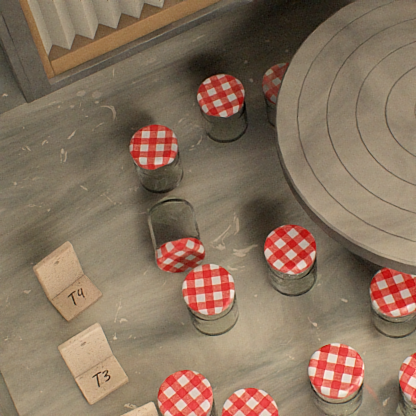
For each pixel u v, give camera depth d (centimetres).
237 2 118.1
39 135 118.2
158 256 105.1
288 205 110.4
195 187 112.7
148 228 110.9
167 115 117.6
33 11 109.0
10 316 107.8
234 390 101.4
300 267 100.7
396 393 99.5
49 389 103.5
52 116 119.2
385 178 96.0
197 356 103.4
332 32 104.6
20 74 111.9
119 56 116.3
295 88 101.8
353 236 93.5
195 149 115.0
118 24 115.0
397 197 94.9
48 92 115.6
